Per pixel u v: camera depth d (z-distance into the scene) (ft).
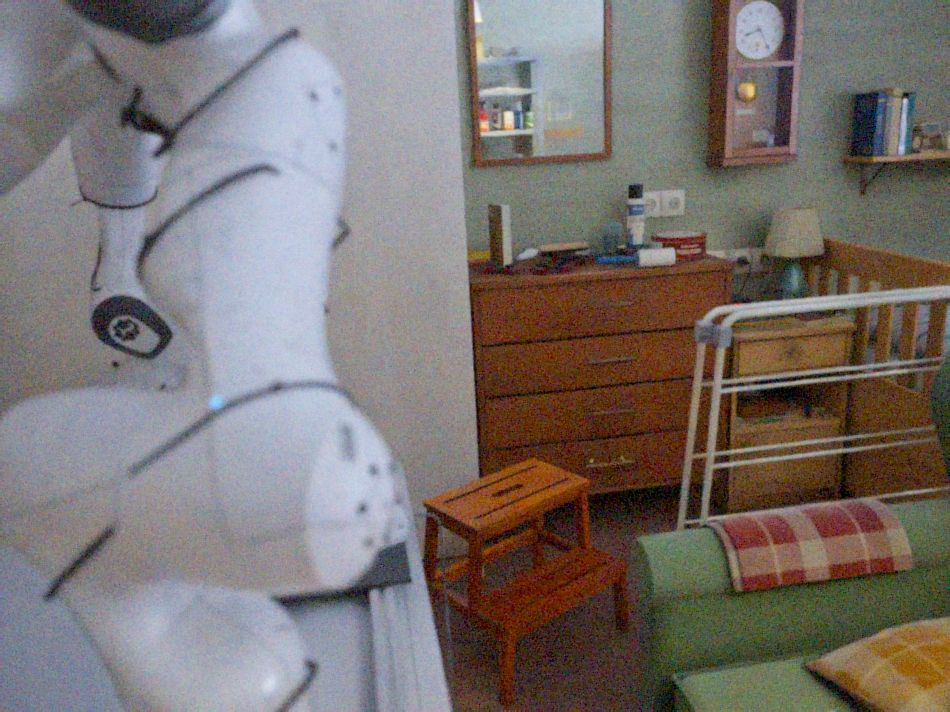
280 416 1.380
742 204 9.234
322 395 1.452
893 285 7.880
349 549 1.360
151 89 1.813
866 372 8.427
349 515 1.345
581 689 6.194
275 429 1.364
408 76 6.440
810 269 9.312
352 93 6.407
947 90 9.264
